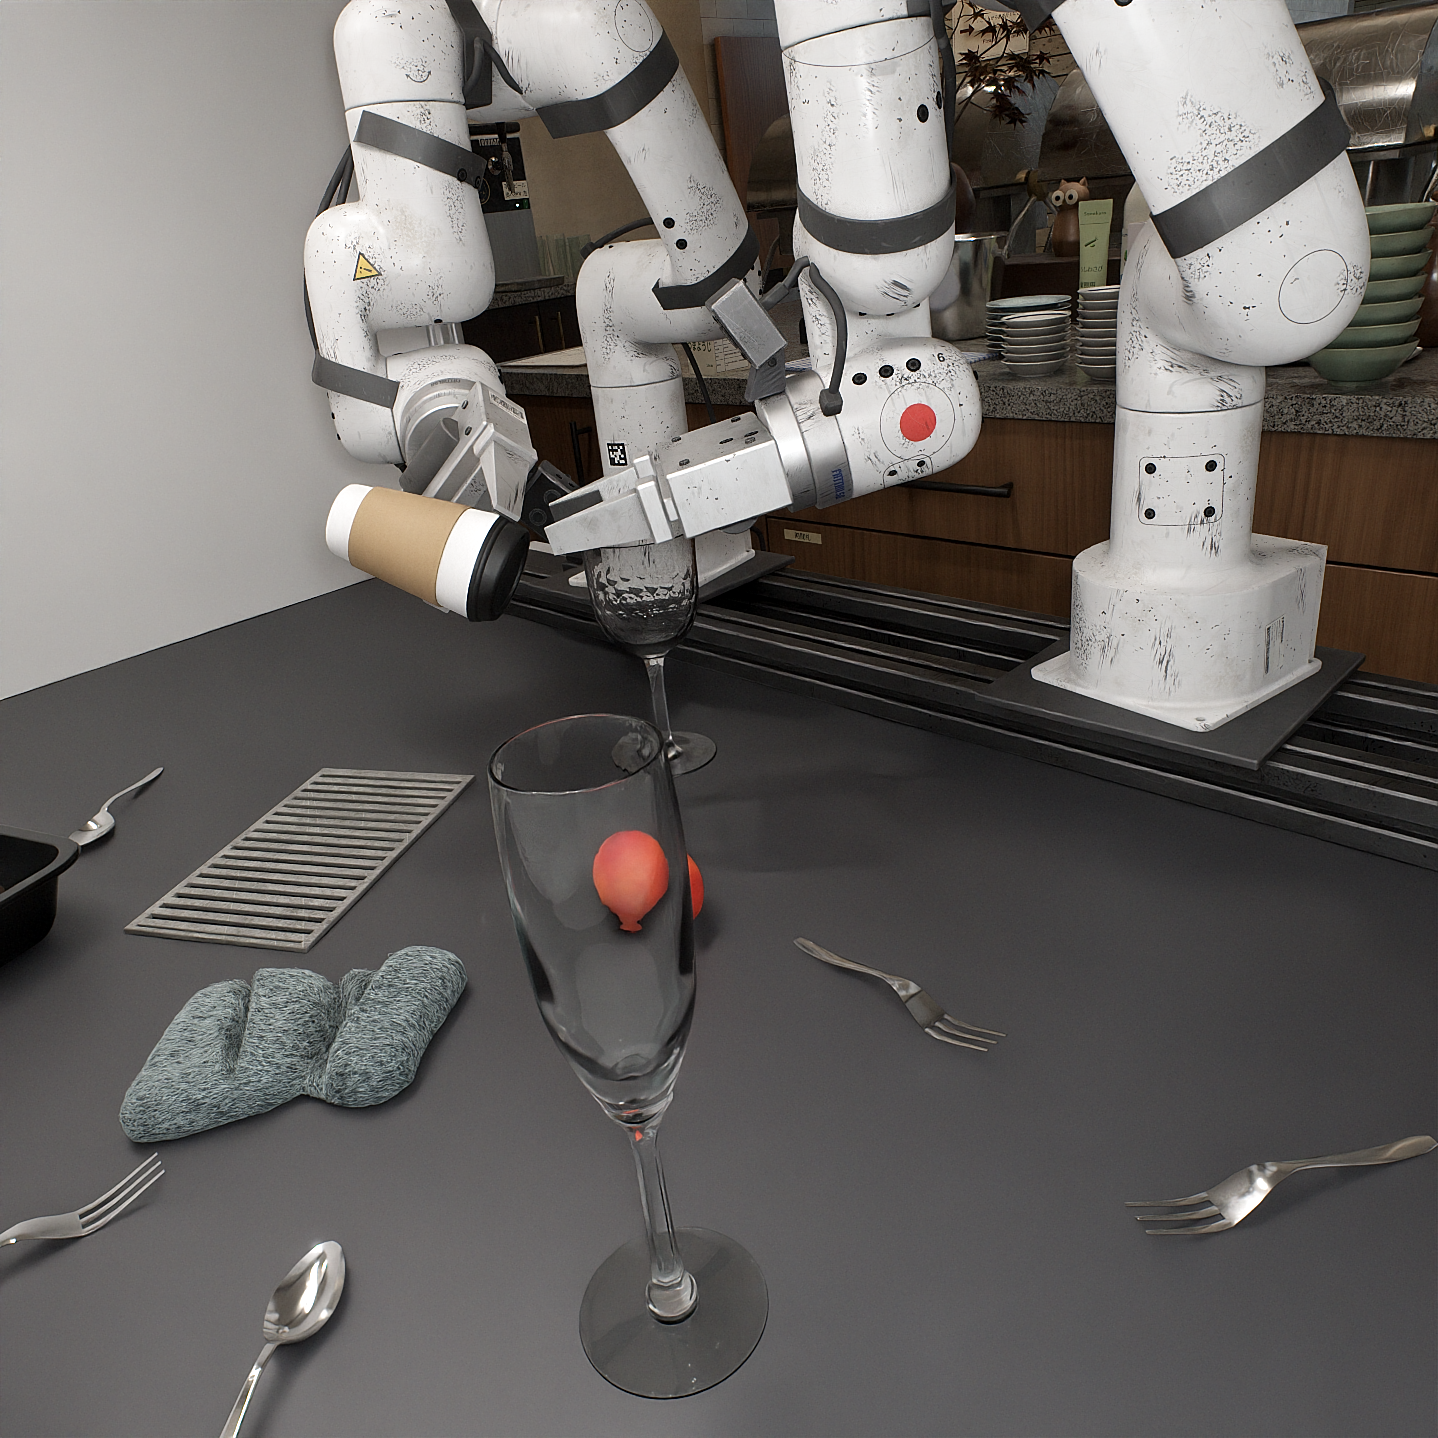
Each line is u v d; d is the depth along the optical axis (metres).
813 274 0.605
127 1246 0.447
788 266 5.279
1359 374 1.180
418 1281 0.418
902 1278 0.398
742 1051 0.512
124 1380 0.393
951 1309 0.385
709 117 4.841
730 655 0.912
